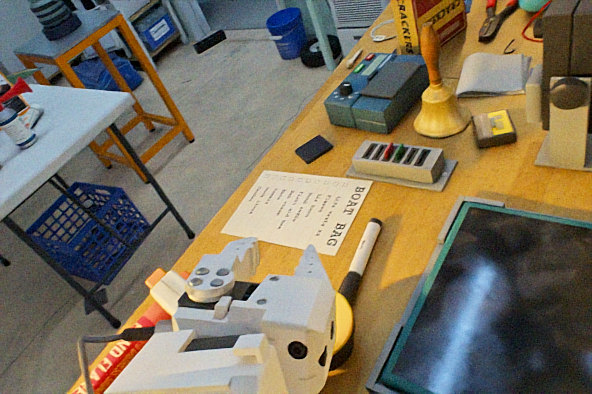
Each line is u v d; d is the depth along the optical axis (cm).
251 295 21.2
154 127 308.1
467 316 49.3
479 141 66.9
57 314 212.6
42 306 219.9
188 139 276.5
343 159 76.6
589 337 44.3
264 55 328.3
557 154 59.7
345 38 266.1
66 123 166.4
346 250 63.0
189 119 300.0
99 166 295.6
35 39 242.7
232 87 311.0
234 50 351.4
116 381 17.9
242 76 317.3
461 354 46.8
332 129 83.4
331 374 51.8
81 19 241.1
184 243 217.1
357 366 51.4
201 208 231.2
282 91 285.1
